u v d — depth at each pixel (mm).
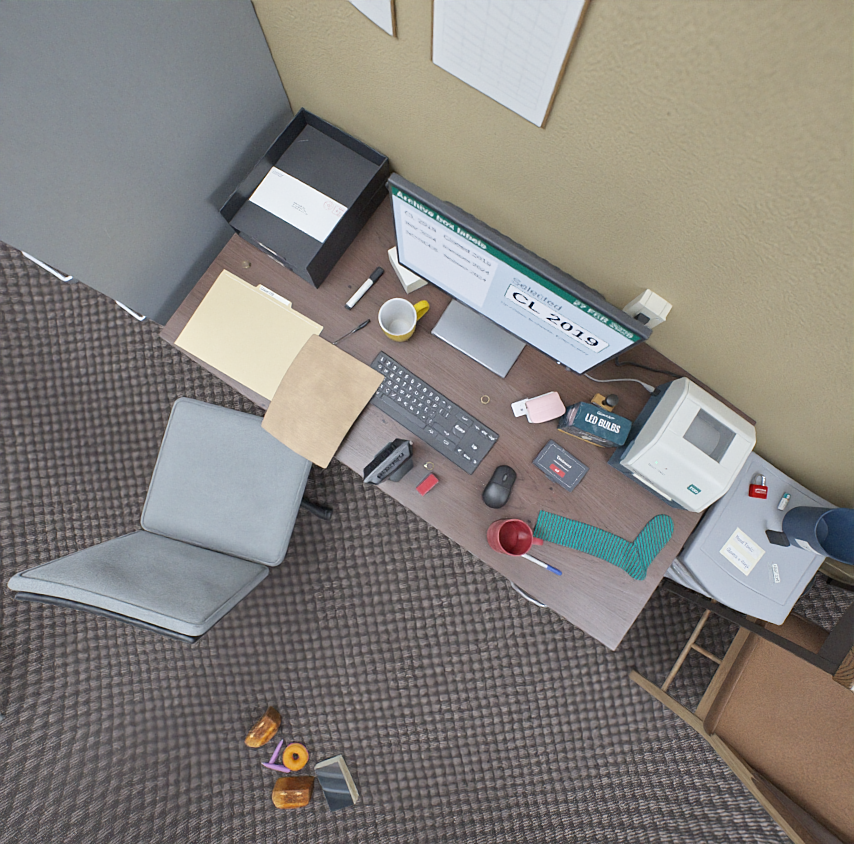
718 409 969
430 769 1753
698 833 1744
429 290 1148
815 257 650
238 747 1757
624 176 726
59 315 1897
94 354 1884
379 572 1815
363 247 1157
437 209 734
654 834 1741
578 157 751
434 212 743
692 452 949
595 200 818
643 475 1006
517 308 887
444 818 1738
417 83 818
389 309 1076
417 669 1786
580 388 1129
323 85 992
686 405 957
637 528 1102
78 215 846
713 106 558
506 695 1778
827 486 1200
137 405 1867
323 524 1830
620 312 719
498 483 1074
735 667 1344
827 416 941
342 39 834
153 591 1000
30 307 1899
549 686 1781
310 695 1776
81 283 1909
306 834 1733
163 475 1385
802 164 566
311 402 1063
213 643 1791
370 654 1790
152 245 1042
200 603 1012
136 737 1760
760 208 629
